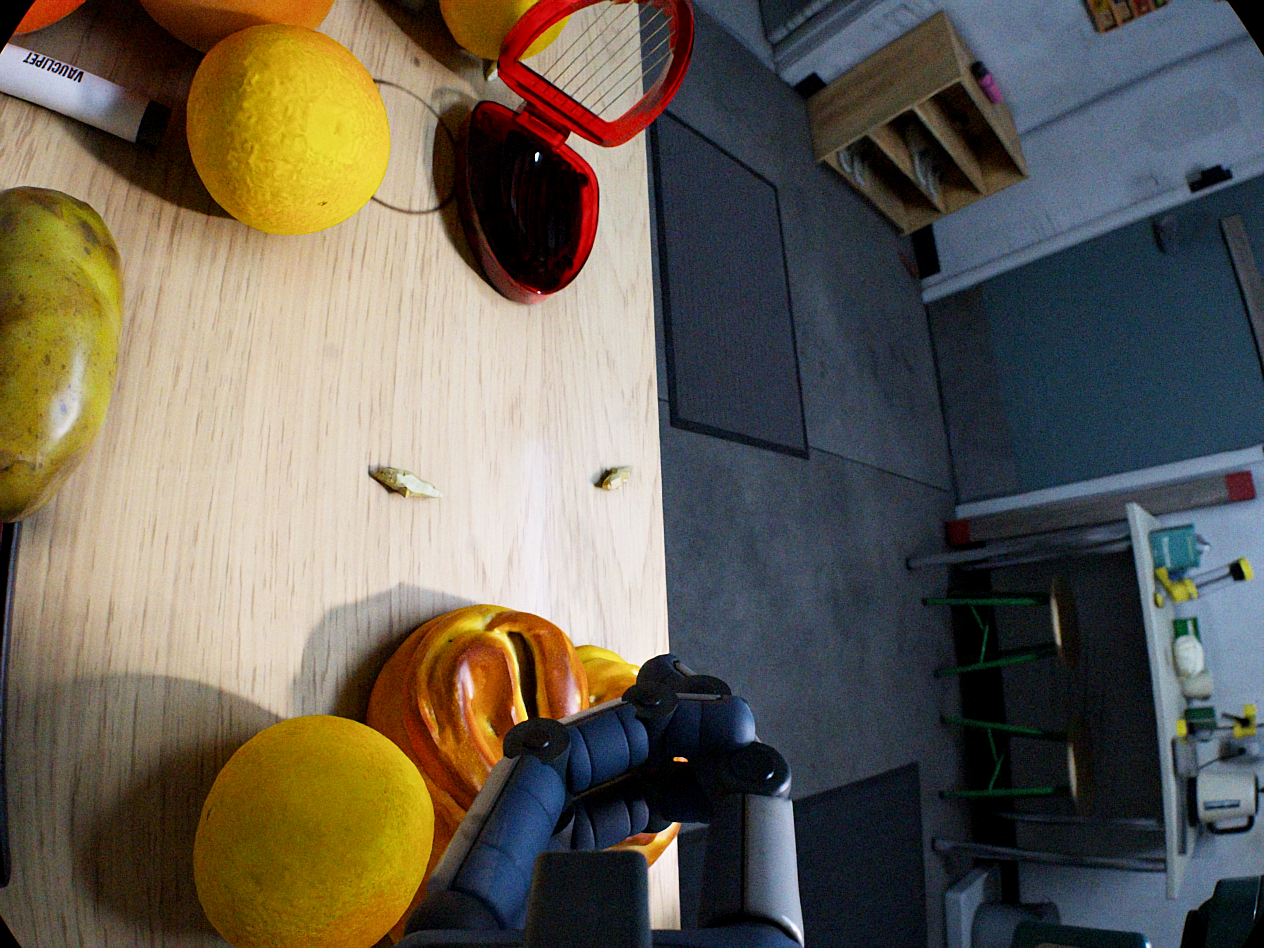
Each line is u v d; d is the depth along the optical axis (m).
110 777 0.185
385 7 0.312
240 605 0.224
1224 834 1.698
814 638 1.770
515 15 0.302
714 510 1.579
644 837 0.267
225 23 0.212
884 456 2.282
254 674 0.222
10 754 0.166
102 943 0.171
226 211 0.243
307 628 0.238
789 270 2.065
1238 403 1.944
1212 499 1.943
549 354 0.344
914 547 2.315
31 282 0.151
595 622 0.332
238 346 0.239
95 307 0.164
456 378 0.303
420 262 0.301
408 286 0.294
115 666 0.193
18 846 0.161
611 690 0.280
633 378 0.386
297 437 0.249
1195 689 1.848
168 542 0.211
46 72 0.186
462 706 0.234
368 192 0.237
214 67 0.195
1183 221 2.112
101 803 0.182
